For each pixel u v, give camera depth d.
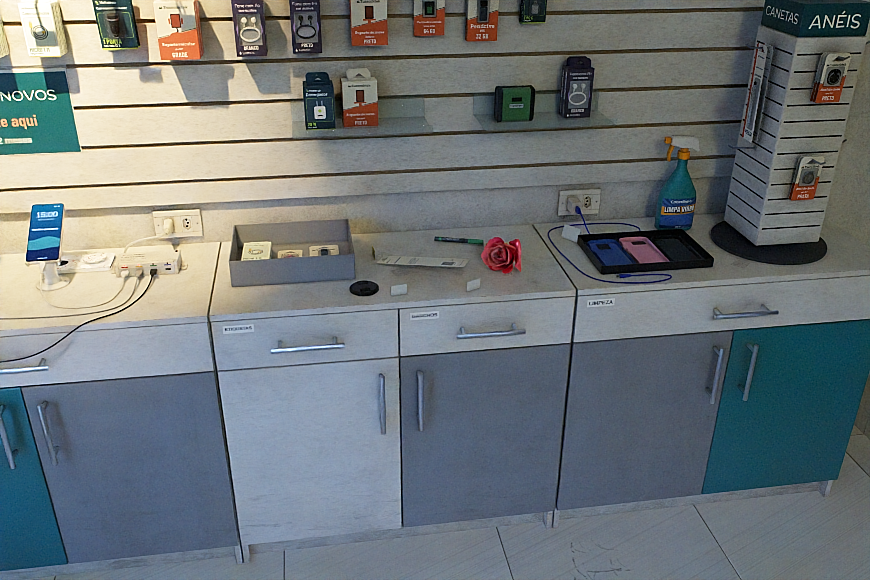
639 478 2.294
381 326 1.939
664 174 2.323
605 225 2.338
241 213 2.195
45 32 1.832
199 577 2.184
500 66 2.108
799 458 2.359
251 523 2.147
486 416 2.110
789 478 2.390
